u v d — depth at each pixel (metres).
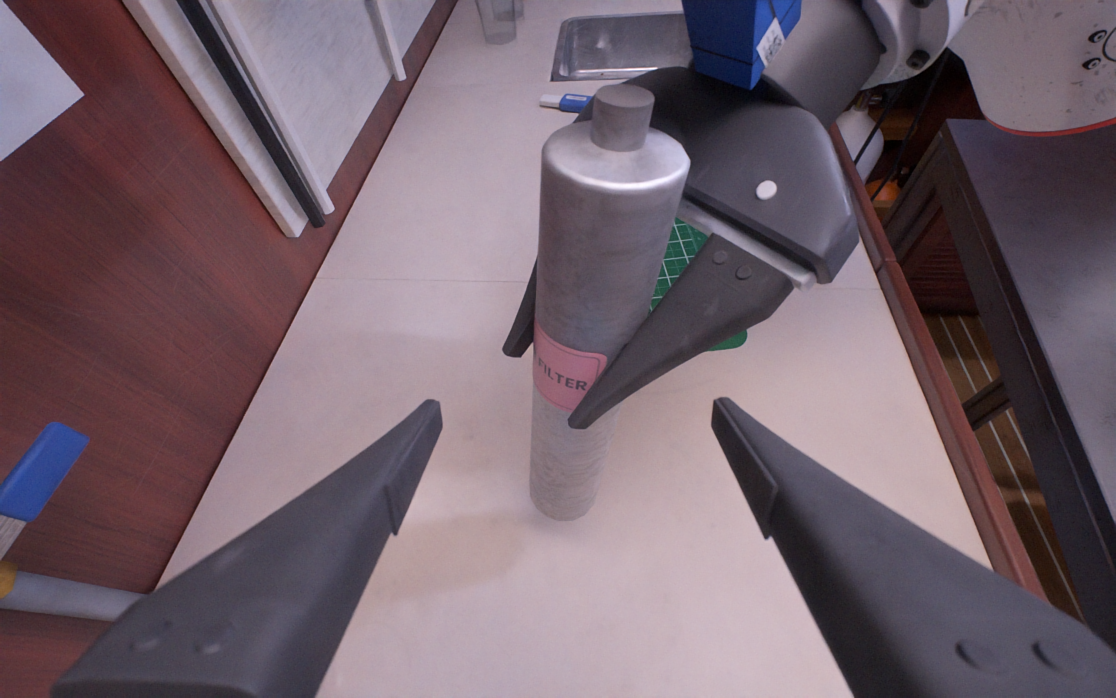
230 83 0.374
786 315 0.452
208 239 0.398
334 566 0.082
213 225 0.402
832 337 0.433
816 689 0.290
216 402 0.412
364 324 0.492
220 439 0.418
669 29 0.873
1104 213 0.484
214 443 0.412
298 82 0.479
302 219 0.493
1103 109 0.201
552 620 0.323
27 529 0.279
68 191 0.294
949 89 1.146
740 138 0.153
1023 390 0.419
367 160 0.650
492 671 0.309
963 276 1.319
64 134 0.291
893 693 0.062
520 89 0.745
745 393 0.408
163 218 0.357
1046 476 0.384
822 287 0.468
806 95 0.144
